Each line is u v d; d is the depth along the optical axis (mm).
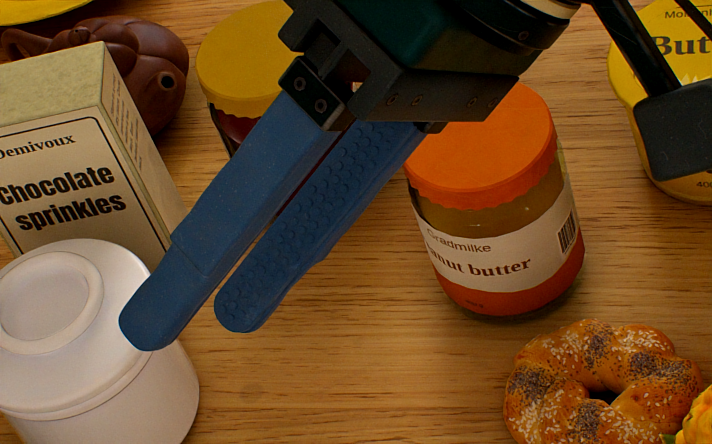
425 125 532
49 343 782
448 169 785
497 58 503
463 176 780
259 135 493
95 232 885
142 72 978
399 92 473
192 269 509
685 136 461
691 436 720
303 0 478
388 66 465
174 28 1067
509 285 824
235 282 567
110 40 981
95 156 841
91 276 802
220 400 868
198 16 1069
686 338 822
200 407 868
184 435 850
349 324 879
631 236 871
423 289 882
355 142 542
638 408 771
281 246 557
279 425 848
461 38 472
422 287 883
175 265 513
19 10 1095
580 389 789
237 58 870
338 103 478
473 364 844
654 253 860
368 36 468
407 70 466
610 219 882
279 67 858
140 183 858
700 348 816
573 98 944
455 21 463
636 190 890
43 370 788
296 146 487
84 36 973
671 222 871
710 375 805
